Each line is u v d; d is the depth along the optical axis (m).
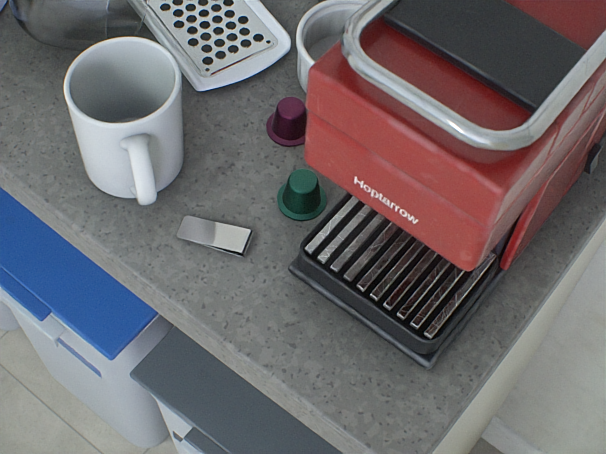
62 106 0.766
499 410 1.531
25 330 1.429
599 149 0.703
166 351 1.131
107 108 0.736
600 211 0.750
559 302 0.991
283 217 0.728
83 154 0.698
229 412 1.099
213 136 0.760
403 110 0.501
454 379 0.673
